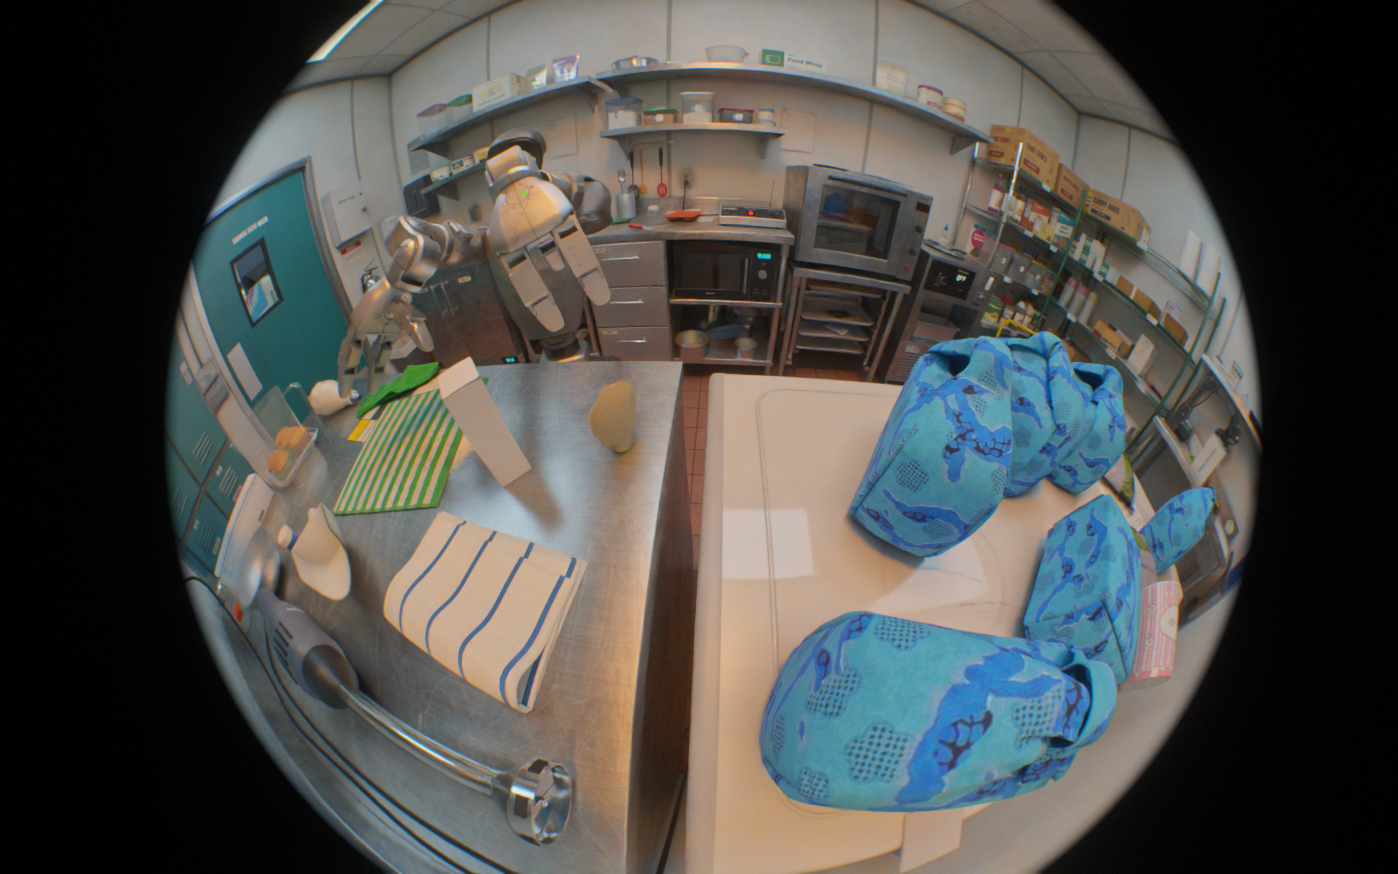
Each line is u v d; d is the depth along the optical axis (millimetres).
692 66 874
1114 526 156
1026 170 852
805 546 323
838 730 91
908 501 244
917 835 84
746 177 1558
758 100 1185
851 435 440
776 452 416
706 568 306
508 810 68
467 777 84
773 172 1523
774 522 344
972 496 203
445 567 233
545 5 516
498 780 90
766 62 867
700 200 1662
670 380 454
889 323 1567
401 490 293
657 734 267
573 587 246
